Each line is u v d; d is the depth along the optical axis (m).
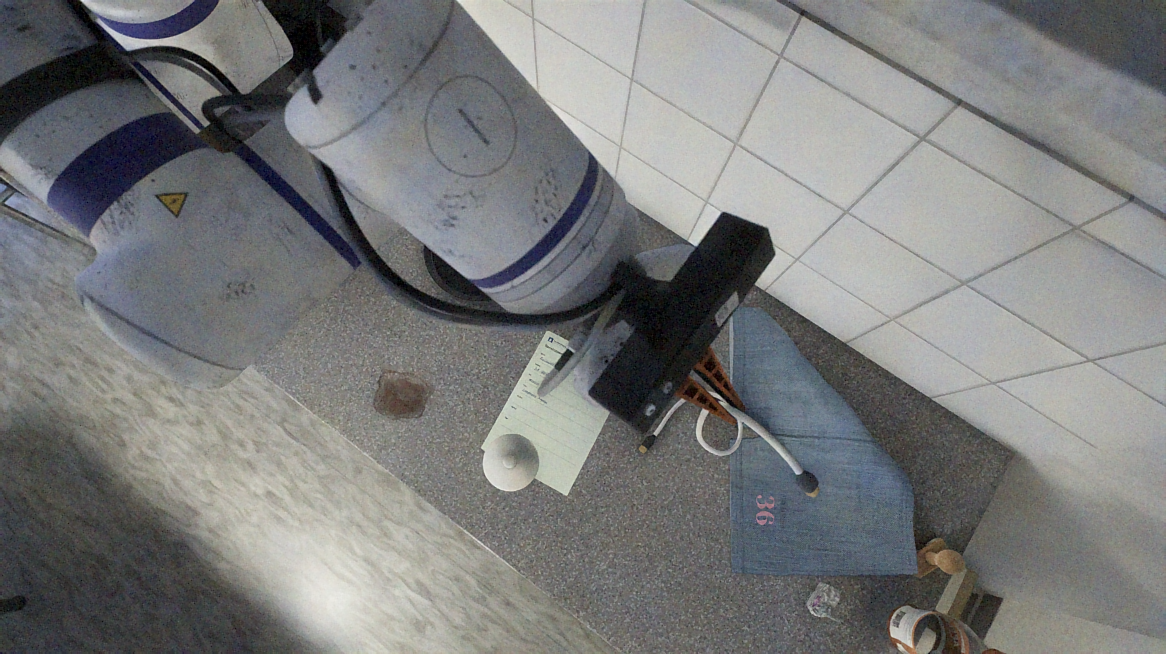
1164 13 0.194
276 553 1.711
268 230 0.343
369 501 1.750
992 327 0.704
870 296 0.802
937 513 0.890
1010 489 1.039
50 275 1.906
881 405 0.928
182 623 1.663
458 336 0.944
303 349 0.935
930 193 0.593
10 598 1.639
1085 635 1.327
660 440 0.909
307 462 1.775
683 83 0.679
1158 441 0.694
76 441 1.780
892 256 0.707
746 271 0.309
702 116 0.706
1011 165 0.514
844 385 0.935
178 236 0.333
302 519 1.735
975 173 0.542
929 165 0.566
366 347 0.937
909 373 0.907
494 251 0.299
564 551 0.867
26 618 1.660
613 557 0.866
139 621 1.662
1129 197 0.479
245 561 1.705
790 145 0.656
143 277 0.327
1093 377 0.671
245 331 0.355
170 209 0.331
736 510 0.883
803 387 0.913
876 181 0.623
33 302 1.883
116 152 0.321
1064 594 1.299
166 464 1.767
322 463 1.775
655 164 0.856
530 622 1.677
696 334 0.302
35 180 0.321
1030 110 0.472
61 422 1.793
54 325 1.866
